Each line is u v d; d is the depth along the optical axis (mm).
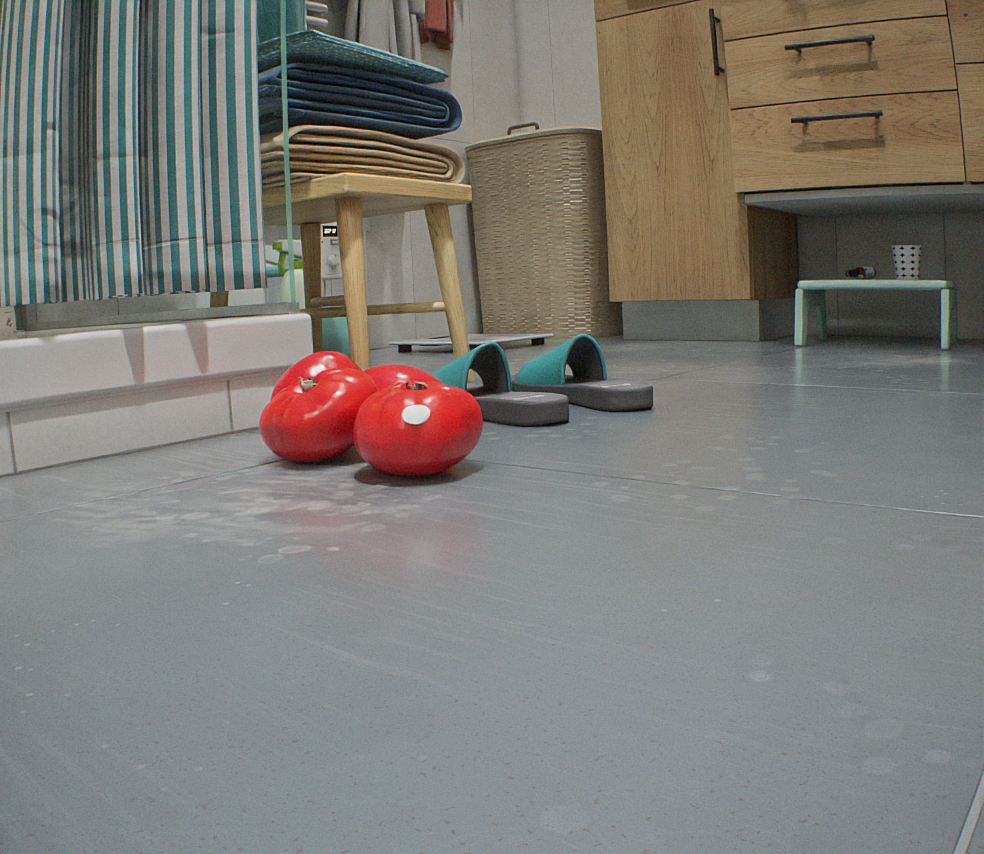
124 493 627
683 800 214
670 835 199
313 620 362
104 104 751
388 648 330
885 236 2004
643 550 441
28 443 722
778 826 196
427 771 238
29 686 290
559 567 421
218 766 240
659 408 949
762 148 1711
